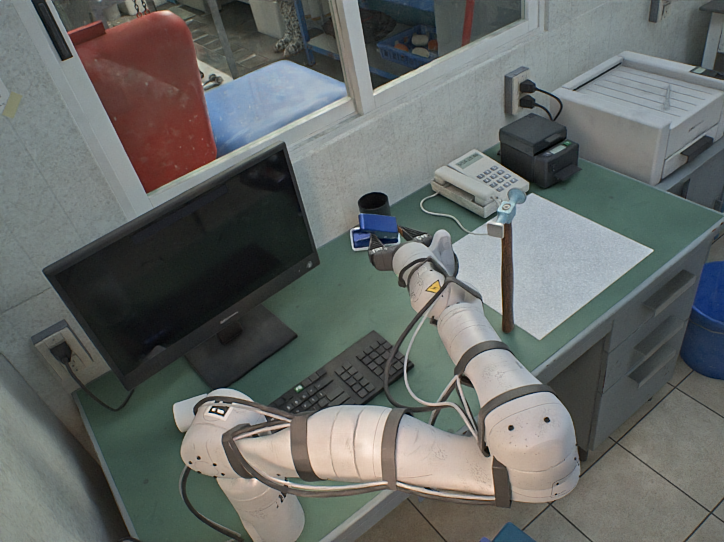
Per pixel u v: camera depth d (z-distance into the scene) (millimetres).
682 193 1722
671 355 1558
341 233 1603
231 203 1134
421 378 1182
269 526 917
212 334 1245
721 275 1903
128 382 1158
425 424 706
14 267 1133
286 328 1340
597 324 1207
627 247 1352
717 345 1772
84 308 1030
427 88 1563
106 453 1180
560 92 1719
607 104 1620
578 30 1793
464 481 652
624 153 1623
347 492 652
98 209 1178
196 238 1117
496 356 699
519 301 1287
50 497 945
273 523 916
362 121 1486
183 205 1069
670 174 1661
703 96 1617
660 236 1364
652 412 1843
